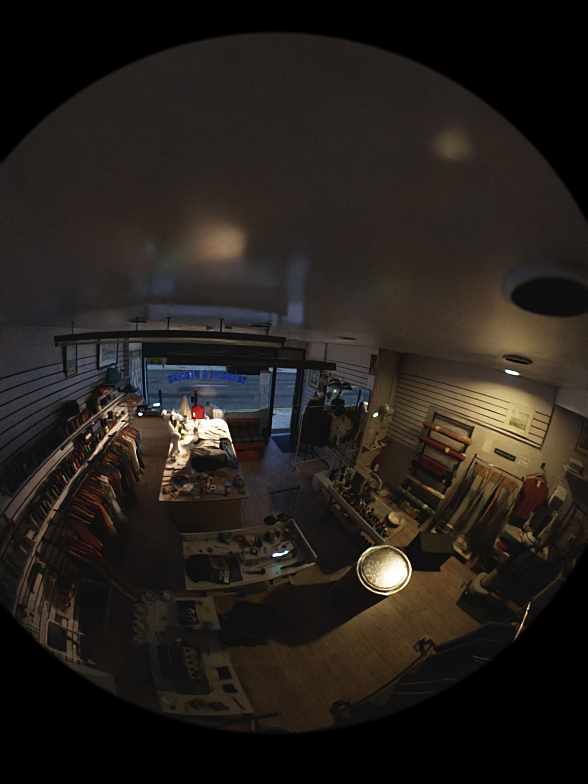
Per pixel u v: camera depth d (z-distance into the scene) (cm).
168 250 26.2
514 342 29.6
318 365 254.4
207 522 196.3
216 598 104.5
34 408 70.1
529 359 33.6
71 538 57.5
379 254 23.3
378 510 186.0
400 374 323.1
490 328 32.0
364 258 26.2
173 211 15.2
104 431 186.3
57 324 83.2
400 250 19.9
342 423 341.7
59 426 101.3
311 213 16.9
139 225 16.0
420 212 10.4
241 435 428.9
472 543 102.5
